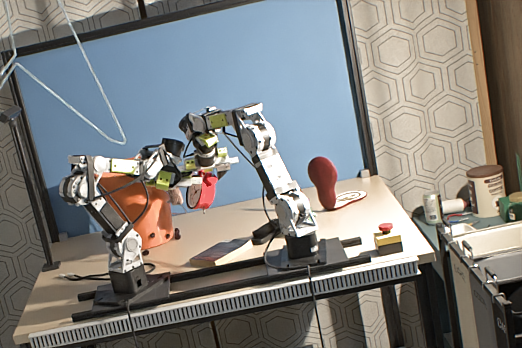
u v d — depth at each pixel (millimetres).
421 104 4002
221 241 3393
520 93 3759
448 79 3998
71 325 3038
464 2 3848
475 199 3905
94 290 3285
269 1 3640
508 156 4097
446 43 3952
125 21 3956
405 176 4072
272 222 3089
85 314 3040
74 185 2910
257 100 3753
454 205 4007
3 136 4073
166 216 3571
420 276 2959
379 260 2955
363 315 4261
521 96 3755
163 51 3711
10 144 4078
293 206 2975
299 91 3737
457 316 3745
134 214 3518
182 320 2988
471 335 3533
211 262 3232
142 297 3036
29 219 4175
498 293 2919
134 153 3834
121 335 3055
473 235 3570
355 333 4288
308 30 3667
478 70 4026
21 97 3759
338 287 2941
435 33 3948
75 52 3724
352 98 3737
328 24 3657
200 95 3756
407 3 3886
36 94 3779
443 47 3961
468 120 4016
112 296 3075
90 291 3218
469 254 3595
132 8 3903
